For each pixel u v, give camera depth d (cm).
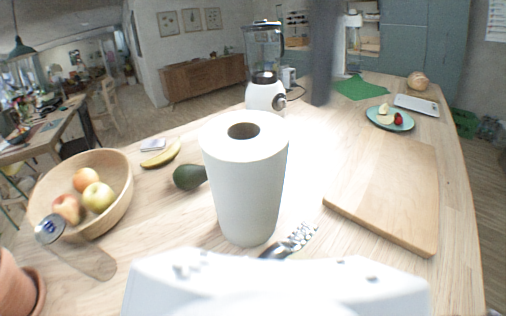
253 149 16.1
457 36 63.7
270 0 340.8
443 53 81.8
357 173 28.4
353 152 34.6
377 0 159.3
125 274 17.3
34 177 91.2
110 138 237.1
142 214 30.6
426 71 103.9
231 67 346.8
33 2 232.6
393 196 19.3
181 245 23.7
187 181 34.6
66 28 564.0
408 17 107.4
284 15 324.6
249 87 62.6
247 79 423.4
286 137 16.8
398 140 31.8
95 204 26.7
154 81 315.6
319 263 6.1
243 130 22.1
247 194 16.3
